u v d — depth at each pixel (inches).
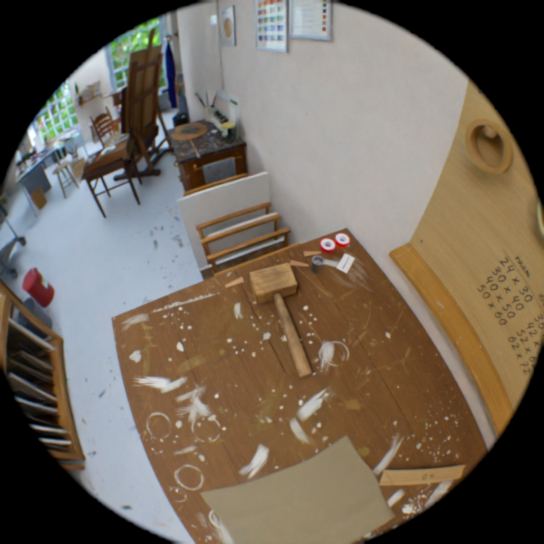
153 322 27.03
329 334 26.21
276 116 39.94
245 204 55.29
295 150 39.64
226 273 30.79
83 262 77.25
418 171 19.65
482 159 11.49
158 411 21.29
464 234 16.62
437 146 16.13
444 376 22.28
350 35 16.17
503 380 14.09
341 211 35.12
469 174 13.77
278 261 30.40
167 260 76.59
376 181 25.93
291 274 27.81
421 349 24.51
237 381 23.50
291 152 41.16
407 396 21.63
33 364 41.26
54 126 129.01
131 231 84.92
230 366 24.39
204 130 64.74
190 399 22.28
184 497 15.95
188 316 27.54
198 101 91.18
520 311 12.04
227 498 16.29
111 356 58.10
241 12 28.62
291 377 23.70
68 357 56.36
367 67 17.69
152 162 109.87
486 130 8.72
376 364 24.01
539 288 9.75
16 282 72.26
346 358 24.61
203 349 25.38
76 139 144.73
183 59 88.93
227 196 51.74
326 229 41.14
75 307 66.41
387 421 20.35
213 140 58.98
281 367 24.31
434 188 18.70
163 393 22.45
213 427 20.73
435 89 12.73
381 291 29.05
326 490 16.64
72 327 62.23
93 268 75.49
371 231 30.52
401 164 21.29
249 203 55.56
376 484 16.33
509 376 13.32
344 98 23.55
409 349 24.66
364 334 26.03
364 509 14.66
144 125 95.30
